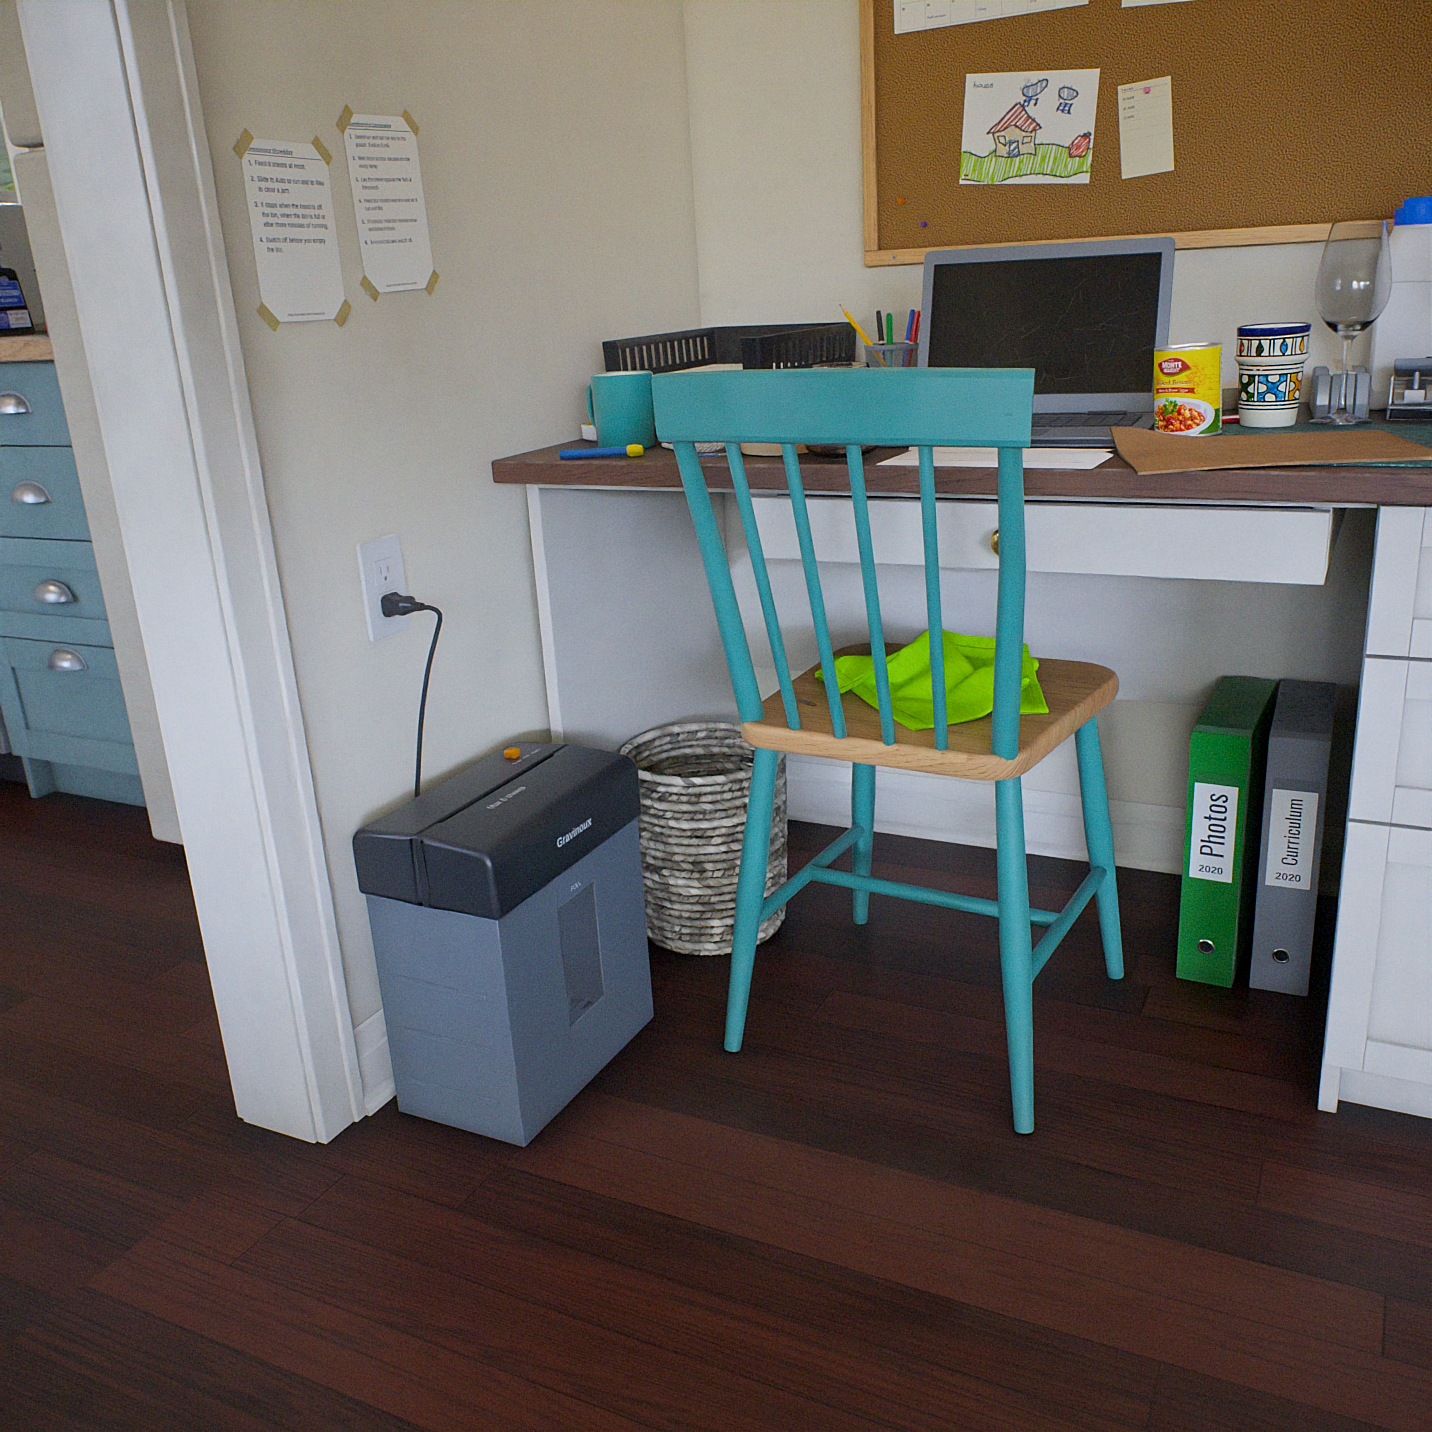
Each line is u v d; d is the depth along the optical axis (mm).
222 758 1446
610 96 1932
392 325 1570
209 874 1517
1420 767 1365
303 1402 1216
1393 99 1704
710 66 2099
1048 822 2223
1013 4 1867
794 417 1306
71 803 2718
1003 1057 1677
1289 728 1711
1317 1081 1593
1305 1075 1606
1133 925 1984
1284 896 1742
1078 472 1396
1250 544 1365
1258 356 1563
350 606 1552
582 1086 1661
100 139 1254
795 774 2420
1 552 2532
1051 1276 1314
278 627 1428
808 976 1894
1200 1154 1478
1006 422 1232
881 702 1449
